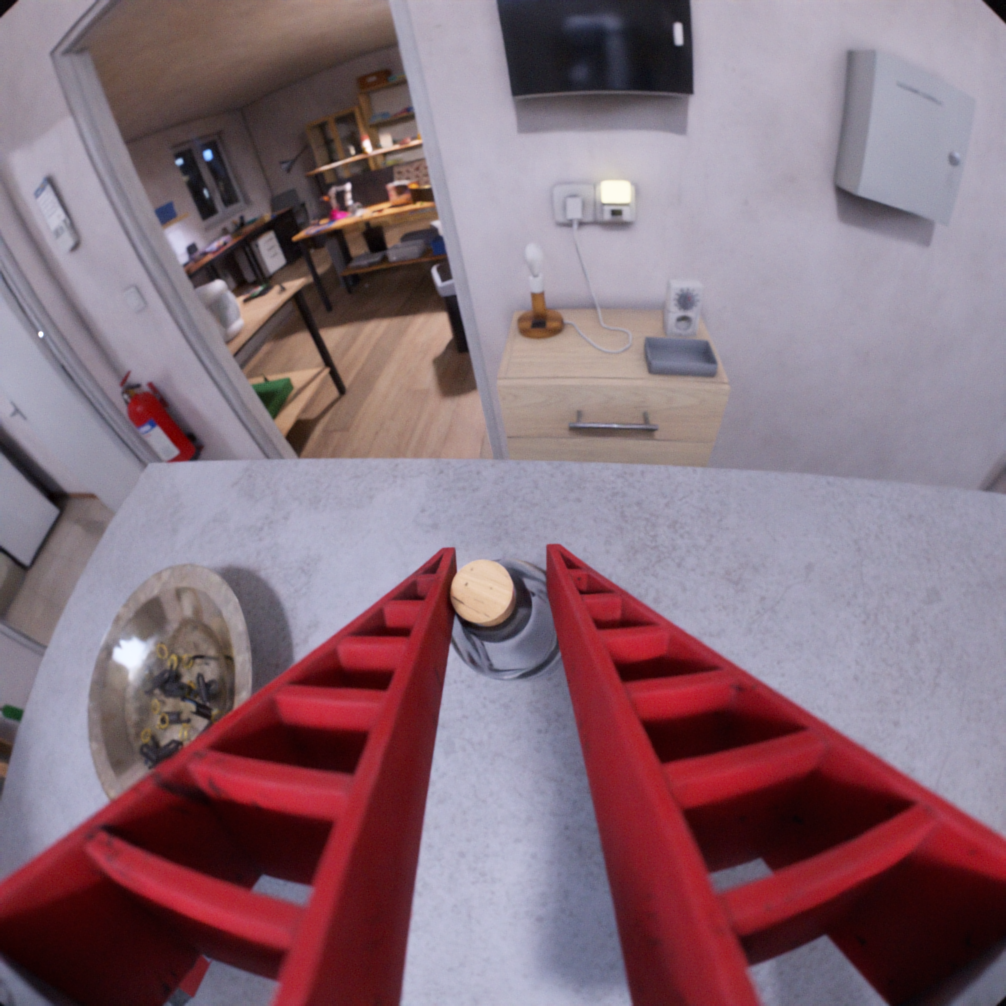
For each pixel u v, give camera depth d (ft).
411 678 0.182
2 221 1.746
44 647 3.087
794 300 2.495
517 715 1.325
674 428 2.518
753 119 1.562
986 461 2.943
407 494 2.002
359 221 8.237
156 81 4.479
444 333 8.493
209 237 12.892
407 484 2.043
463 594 0.317
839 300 2.358
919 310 2.119
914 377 2.601
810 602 1.362
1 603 5.596
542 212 2.417
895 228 1.730
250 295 5.765
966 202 1.261
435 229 10.621
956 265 1.673
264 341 5.547
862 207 1.733
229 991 0.671
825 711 1.109
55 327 2.988
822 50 0.999
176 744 1.238
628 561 1.616
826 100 1.264
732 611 1.414
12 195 1.696
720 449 3.913
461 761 1.250
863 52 0.815
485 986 0.758
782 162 1.724
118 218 2.351
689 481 1.805
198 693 1.371
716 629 1.386
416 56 1.595
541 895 0.945
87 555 6.288
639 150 1.942
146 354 3.783
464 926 0.900
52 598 5.727
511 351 2.675
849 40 0.852
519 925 0.889
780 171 1.778
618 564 1.616
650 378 2.323
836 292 2.317
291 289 5.593
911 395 2.753
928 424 2.917
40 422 4.335
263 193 15.165
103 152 1.815
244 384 4.528
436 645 0.257
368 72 10.984
